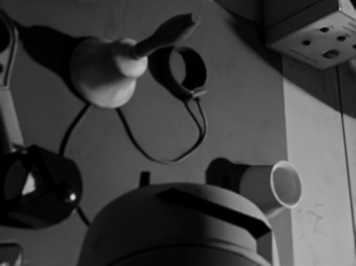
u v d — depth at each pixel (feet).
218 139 2.566
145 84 2.367
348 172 3.243
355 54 3.205
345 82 3.534
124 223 0.707
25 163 1.833
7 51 1.932
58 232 1.891
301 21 2.921
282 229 2.674
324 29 2.924
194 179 2.388
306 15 2.911
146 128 2.295
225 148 2.580
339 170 3.179
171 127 2.391
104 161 2.106
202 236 0.687
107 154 2.125
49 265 1.834
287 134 2.951
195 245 0.613
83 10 2.263
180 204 0.717
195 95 2.465
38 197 1.787
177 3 2.666
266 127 2.834
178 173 2.337
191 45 2.641
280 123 2.924
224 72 2.744
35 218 1.759
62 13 2.187
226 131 2.620
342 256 2.946
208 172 2.458
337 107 3.376
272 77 3.003
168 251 0.599
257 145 2.742
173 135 2.385
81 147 2.056
